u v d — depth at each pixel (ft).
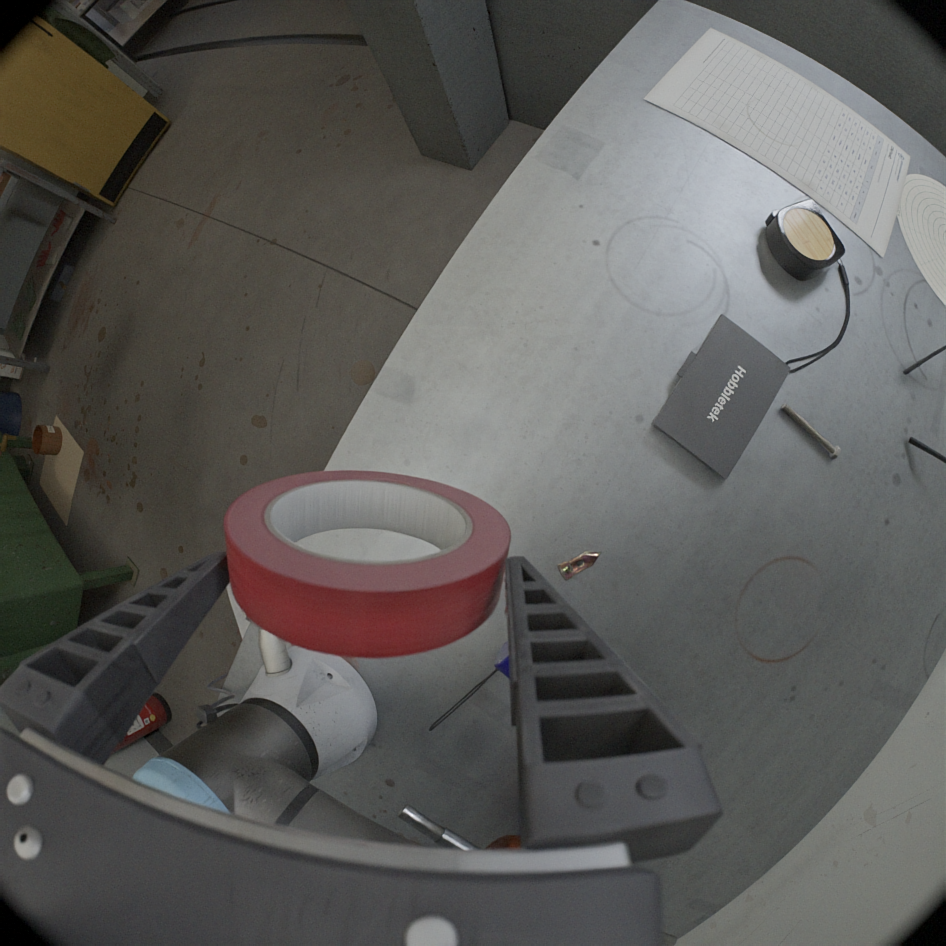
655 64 1.028
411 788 1.169
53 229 4.851
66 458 5.290
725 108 0.983
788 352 0.976
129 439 4.918
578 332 1.091
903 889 0.421
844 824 0.809
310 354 4.329
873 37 0.913
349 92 4.360
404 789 1.174
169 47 5.523
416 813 0.937
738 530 1.006
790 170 0.948
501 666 0.965
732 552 1.008
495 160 3.970
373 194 4.232
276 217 4.484
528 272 1.116
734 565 1.006
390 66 2.708
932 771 0.624
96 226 5.408
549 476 1.103
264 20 4.864
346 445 1.211
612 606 1.068
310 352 4.329
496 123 3.745
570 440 1.093
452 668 1.146
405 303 4.145
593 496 1.081
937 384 0.858
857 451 0.932
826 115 0.897
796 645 0.960
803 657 0.954
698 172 1.017
